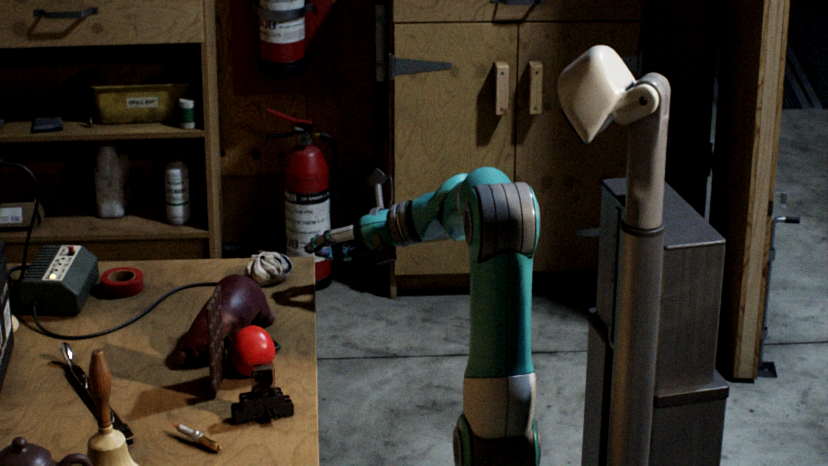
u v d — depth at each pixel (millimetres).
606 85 1695
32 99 4462
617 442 1843
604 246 2055
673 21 4578
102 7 4049
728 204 4234
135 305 2208
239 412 1895
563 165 4271
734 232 4058
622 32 4146
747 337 3893
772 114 3681
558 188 4294
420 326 4243
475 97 4184
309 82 4560
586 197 4309
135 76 4398
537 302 4382
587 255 4371
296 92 4569
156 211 4445
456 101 4185
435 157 4238
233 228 4721
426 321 4271
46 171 4616
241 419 1899
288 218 4392
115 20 4064
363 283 4496
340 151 4656
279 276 2266
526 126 4223
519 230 1873
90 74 4519
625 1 4117
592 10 4120
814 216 4968
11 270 2306
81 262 2230
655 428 1917
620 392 1820
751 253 3812
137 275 2254
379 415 3797
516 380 1933
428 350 4113
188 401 1954
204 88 4164
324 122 4620
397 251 4329
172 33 4088
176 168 4295
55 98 4469
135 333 2127
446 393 3899
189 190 4595
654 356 1809
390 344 4145
